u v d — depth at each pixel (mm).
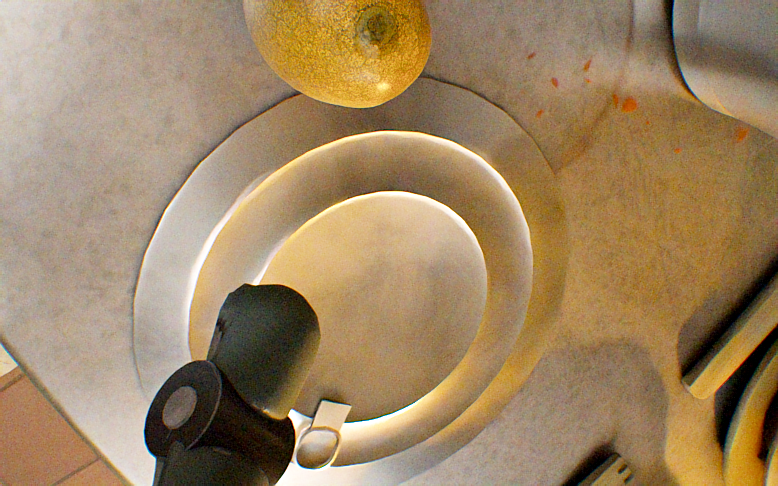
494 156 247
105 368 217
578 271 283
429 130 233
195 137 205
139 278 211
